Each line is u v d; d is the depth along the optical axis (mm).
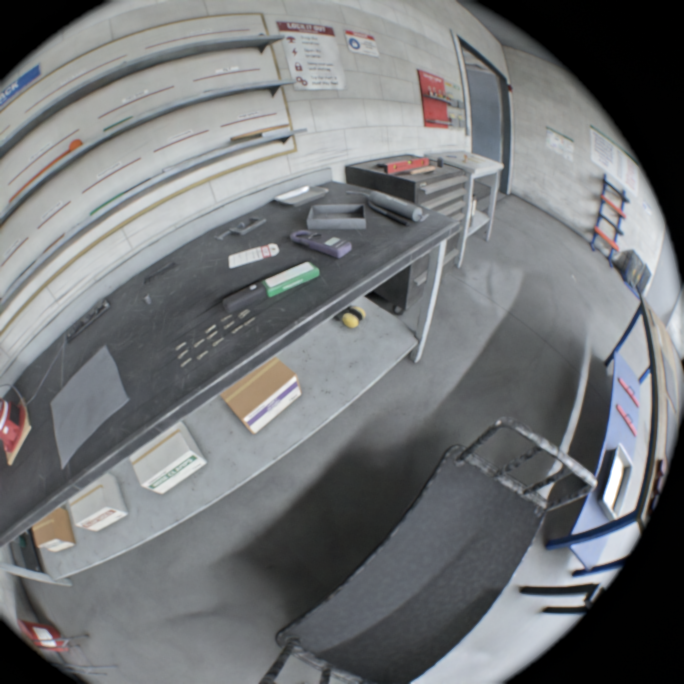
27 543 861
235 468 1121
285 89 784
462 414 1251
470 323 1612
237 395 1161
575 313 1411
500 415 1175
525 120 1734
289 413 1253
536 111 1342
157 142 679
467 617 406
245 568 962
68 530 878
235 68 592
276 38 468
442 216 862
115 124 490
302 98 854
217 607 814
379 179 1131
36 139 330
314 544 1008
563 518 621
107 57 258
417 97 1101
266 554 1004
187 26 312
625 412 584
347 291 656
